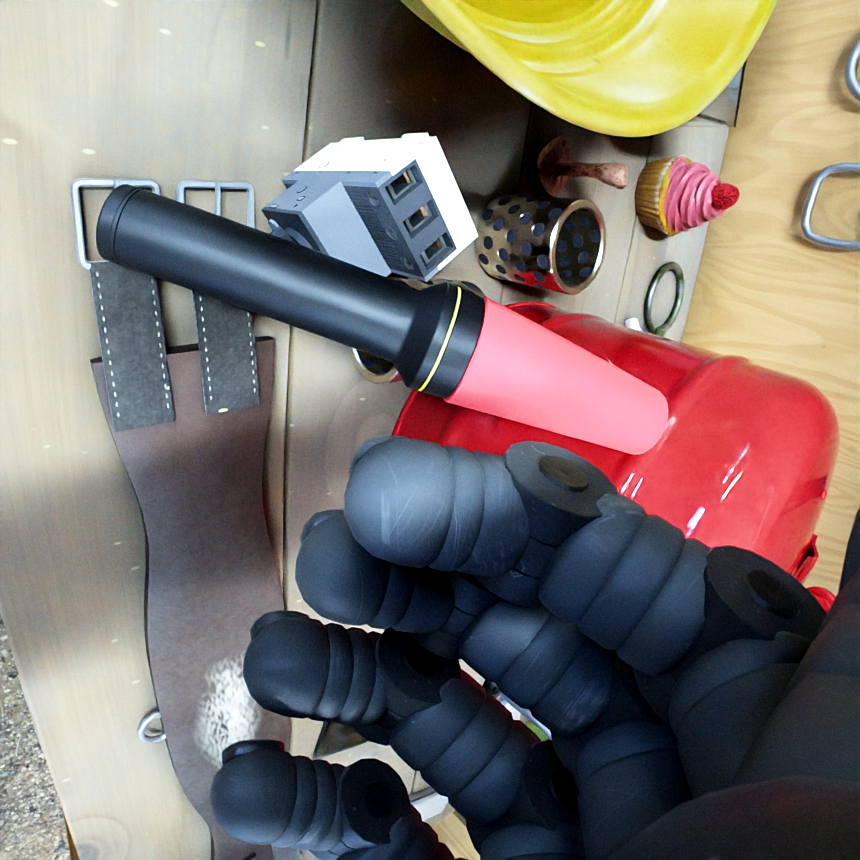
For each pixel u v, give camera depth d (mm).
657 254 476
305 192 209
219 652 299
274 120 227
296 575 67
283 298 189
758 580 51
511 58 140
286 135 233
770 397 235
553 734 69
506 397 204
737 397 239
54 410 211
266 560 301
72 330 205
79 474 227
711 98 212
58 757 265
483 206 324
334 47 230
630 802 51
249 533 285
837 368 456
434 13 122
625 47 228
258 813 60
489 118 301
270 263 185
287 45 217
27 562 223
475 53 133
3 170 170
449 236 211
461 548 55
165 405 228
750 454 216
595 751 59
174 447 241
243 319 242
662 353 284
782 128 457
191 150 210
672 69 218
